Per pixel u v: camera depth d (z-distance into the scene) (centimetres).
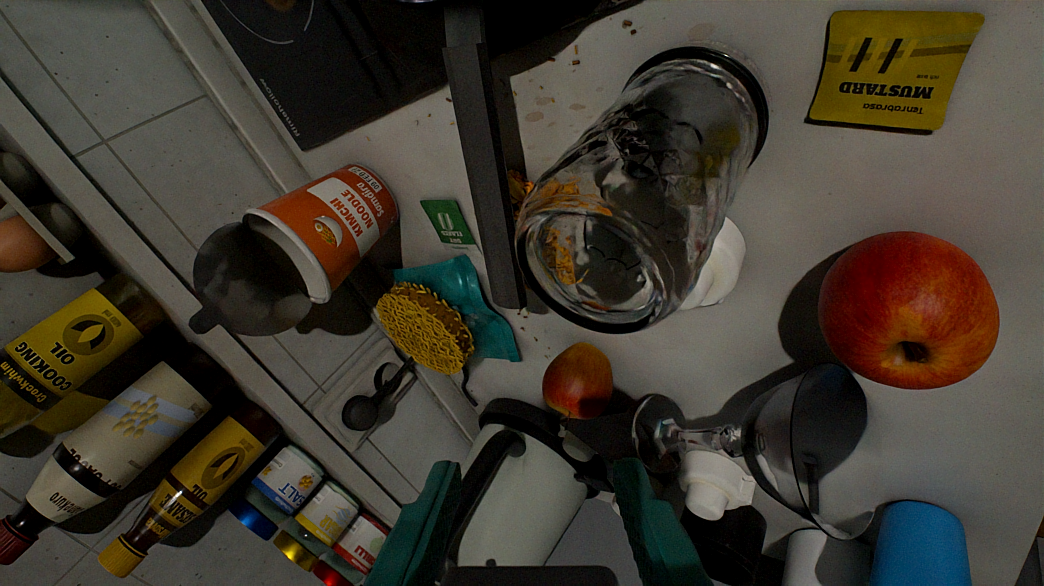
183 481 42.5
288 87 38.2
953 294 16.2
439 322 41.2
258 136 43.4
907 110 17.3
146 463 40.0
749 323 29.2
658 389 38.9
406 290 43.2
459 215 37.4
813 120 19.9
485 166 24.2
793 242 24.1
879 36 16.3
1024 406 22.5
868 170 19.9
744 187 23.7
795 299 26.3
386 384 52.0
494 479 49.1
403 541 13.5
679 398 38.2
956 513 29.7
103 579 42.8
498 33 24.8
